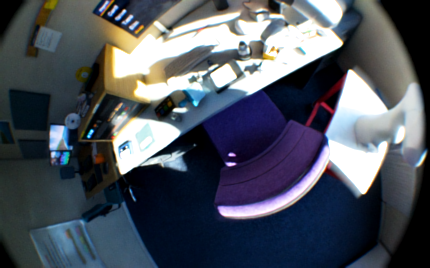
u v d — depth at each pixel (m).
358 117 0.301
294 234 0.925
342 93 0.345
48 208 0.864
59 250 0.663
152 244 1.797
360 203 0.587
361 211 0.558
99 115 0.596
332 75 0.786
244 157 0.765
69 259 0.706
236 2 0.500
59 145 0.903
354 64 0.508
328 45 0.314
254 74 0.485
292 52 0.404
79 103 0.622
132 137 0.814
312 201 0.885
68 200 1.220
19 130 0.474
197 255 1.406
